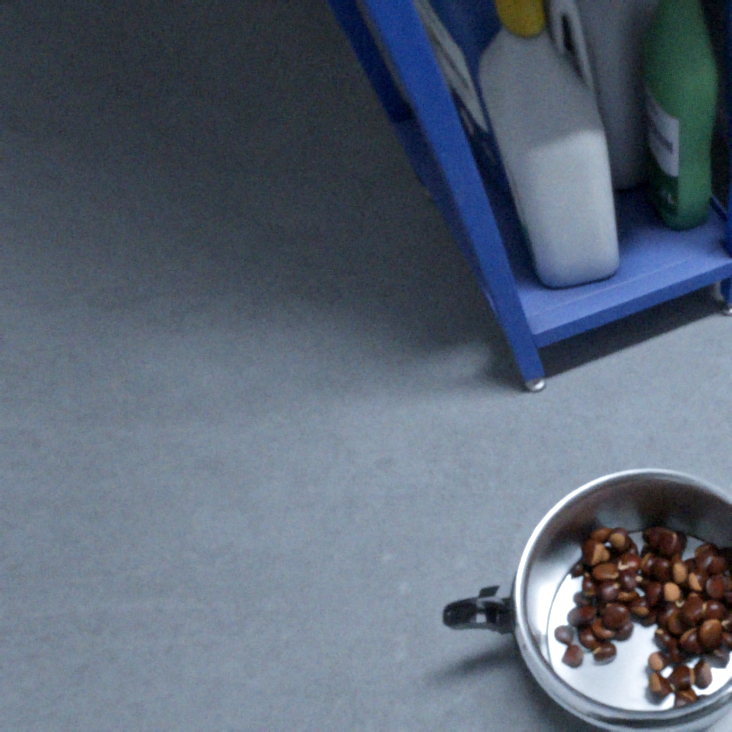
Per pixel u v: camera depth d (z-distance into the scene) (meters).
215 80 1.151
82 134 1.065
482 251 0.660
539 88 0.650
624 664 0.716
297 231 1.039
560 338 0.830
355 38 0.915
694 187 0.835
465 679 0.709
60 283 0.950
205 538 0.788
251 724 0.687
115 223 1.006
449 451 0.854
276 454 0.847
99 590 0.758
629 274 0.852
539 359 0.846
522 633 0.555
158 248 0.996
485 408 0.889
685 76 0.721
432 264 1.023
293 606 0.748
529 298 0.828
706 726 0.643
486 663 0.718
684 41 0.710
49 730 0.695
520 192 0.703
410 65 0.518
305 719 0.688
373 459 0.846
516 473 0.839
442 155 0.567
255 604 0.749
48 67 1.105
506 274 0.700
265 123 1.131
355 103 1.177
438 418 0.880
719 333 0.963
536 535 0.581
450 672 0.713
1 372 0.883
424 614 0.744
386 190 1.096
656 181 0.858
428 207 1.084
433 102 0.537
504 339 0.951
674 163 0.803
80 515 0.800
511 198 0.909
